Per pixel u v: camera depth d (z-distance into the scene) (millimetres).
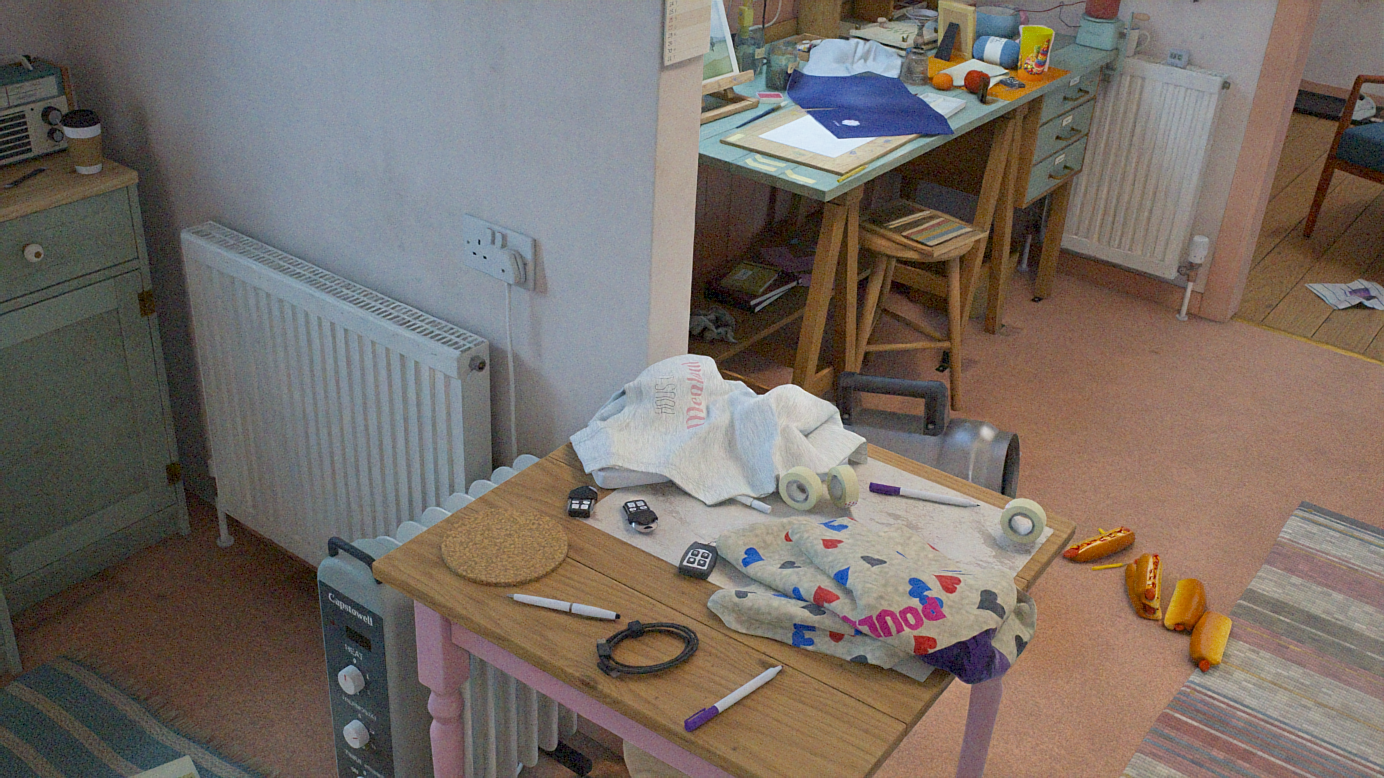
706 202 3781
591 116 1925
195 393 2902
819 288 3013
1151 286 4248
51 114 2527
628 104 1875
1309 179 5362
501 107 2027
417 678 1899
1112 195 4122
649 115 1859
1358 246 4763
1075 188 4192
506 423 2295
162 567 2836
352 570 1827
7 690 2480
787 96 3293
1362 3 6128
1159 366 3875
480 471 2287
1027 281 4351
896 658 1510
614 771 2395
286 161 2402
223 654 2610
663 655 1515
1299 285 4436
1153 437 3519
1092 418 3591
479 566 1628
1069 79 3631
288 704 2500
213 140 2515
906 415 2851
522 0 1924
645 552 1682
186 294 2775
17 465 2561
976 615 1523
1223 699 2636
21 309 2455
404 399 2280
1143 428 3558
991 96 3384
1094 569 2991
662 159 1895
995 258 3853
